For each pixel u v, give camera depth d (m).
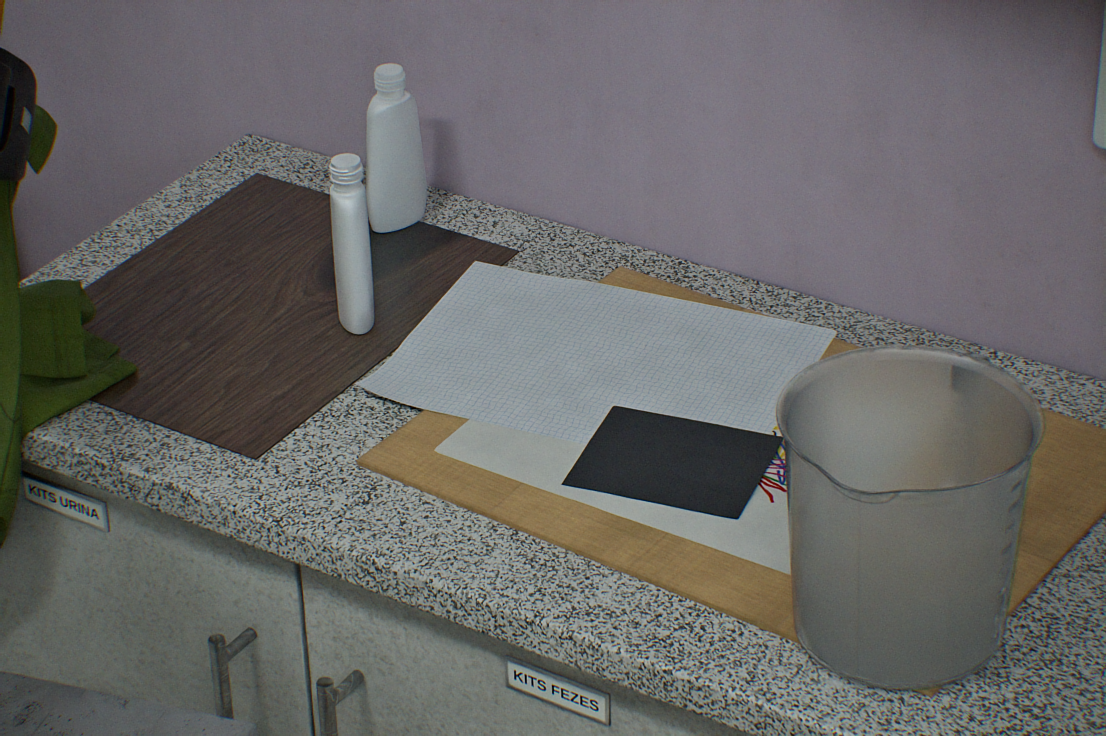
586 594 1.785
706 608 1.769
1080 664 1.710
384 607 1.873
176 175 2.433
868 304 2.077
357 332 2.059
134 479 1.924
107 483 1.943
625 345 2.032
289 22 2.271
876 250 2.049
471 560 1.819
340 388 1.999
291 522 1.862
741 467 1.892
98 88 2.436
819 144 2.033
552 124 2.166
